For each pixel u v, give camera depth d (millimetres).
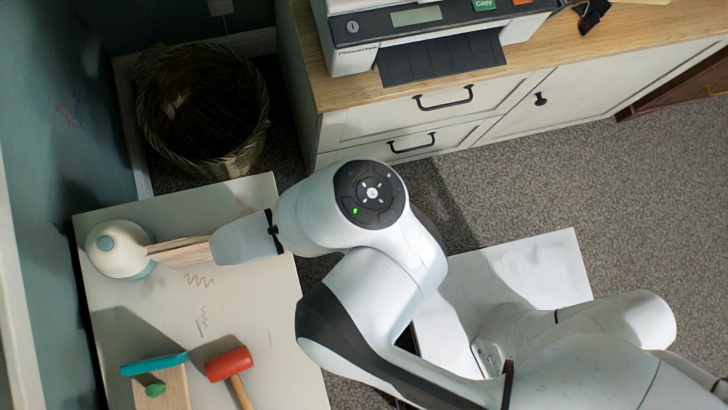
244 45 1733
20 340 490
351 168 532
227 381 933
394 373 514
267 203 991
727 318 1879
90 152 1218
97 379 945
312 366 954
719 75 1629
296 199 601
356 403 1683
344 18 933
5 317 482
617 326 808
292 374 948
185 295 948
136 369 820
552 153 1900
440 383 504
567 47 1141
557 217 1863
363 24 935
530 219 1850
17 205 795
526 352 818
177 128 1757
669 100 1810
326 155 1423
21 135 865
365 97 1068
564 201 1876
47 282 838
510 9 974
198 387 925
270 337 953
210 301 951
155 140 1447
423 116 1319
